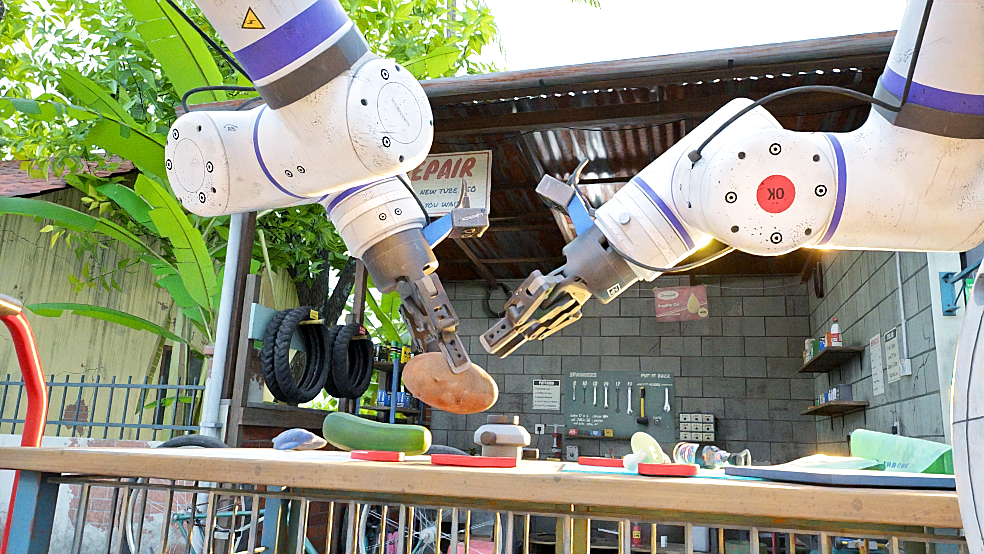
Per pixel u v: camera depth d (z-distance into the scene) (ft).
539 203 17.577
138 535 2.952
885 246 2.043
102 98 20.462
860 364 14.381
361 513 9.091
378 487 2.073
